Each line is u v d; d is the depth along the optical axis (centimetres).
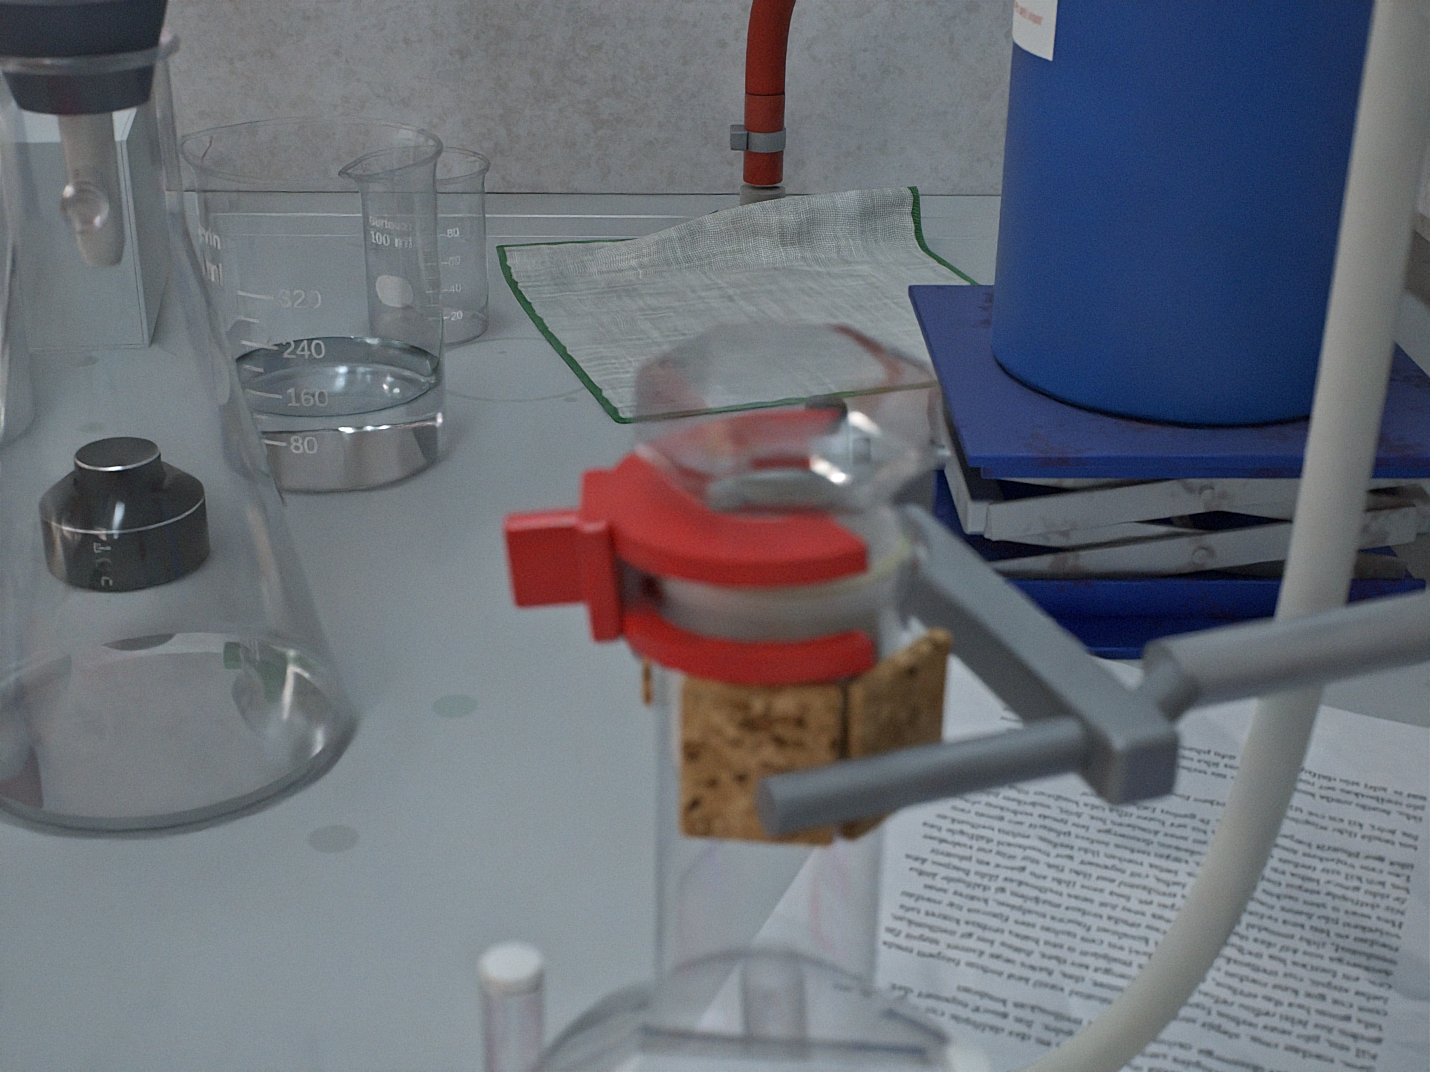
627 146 102.0
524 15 99.2
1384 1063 43.2
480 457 72.3
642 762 53.8
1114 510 59.9
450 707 56.3
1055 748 24.1
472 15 99.1
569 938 46.9
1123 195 56.2
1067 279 58.2
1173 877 49.3
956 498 62.0
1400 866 49.8
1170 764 24.0
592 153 102.1
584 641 59.9
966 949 46.5
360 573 63.8
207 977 45.4
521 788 52.6
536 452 72.7
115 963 45.8
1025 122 58.5
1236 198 55.2
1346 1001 45.0
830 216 93.6
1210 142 54.7
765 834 24.4
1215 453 56.6
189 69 99.9
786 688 23.5
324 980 45.4
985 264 93.3
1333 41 53.7
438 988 45.2
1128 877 49.2
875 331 84.5
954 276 91.2
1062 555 60.4
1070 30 55.8
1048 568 60.6
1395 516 60.2
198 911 47.6
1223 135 54.5
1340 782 53.3
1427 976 45.8
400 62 100.0
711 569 22.9
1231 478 59.0
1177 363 57.4
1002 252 61.3
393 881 48.8
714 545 23.1
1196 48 53.8
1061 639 25.9
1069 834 50.9
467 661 58.7
